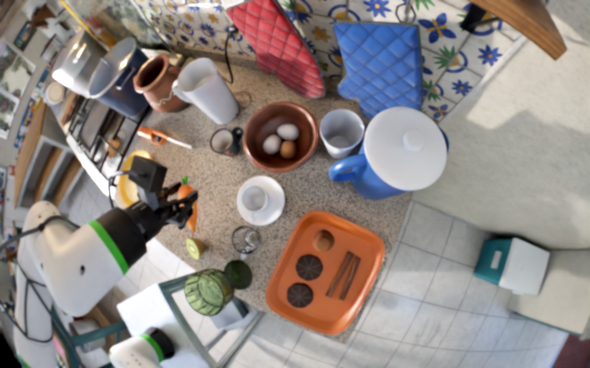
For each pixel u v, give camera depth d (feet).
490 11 0.341
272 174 1.710
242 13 0.994
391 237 1.542
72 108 2.169
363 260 1.497
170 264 4.291
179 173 1.749
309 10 1.118
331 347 3.703
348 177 1.382
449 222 4.317
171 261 4.312
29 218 0.360
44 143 2.997
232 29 1.360
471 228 4.235
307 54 1.195
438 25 0.849
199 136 1.835
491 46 0.767
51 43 2.092
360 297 1.391
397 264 4.157
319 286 1.459
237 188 1.692
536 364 2.443
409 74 0.995
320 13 1.114
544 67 0.633
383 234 1.552
